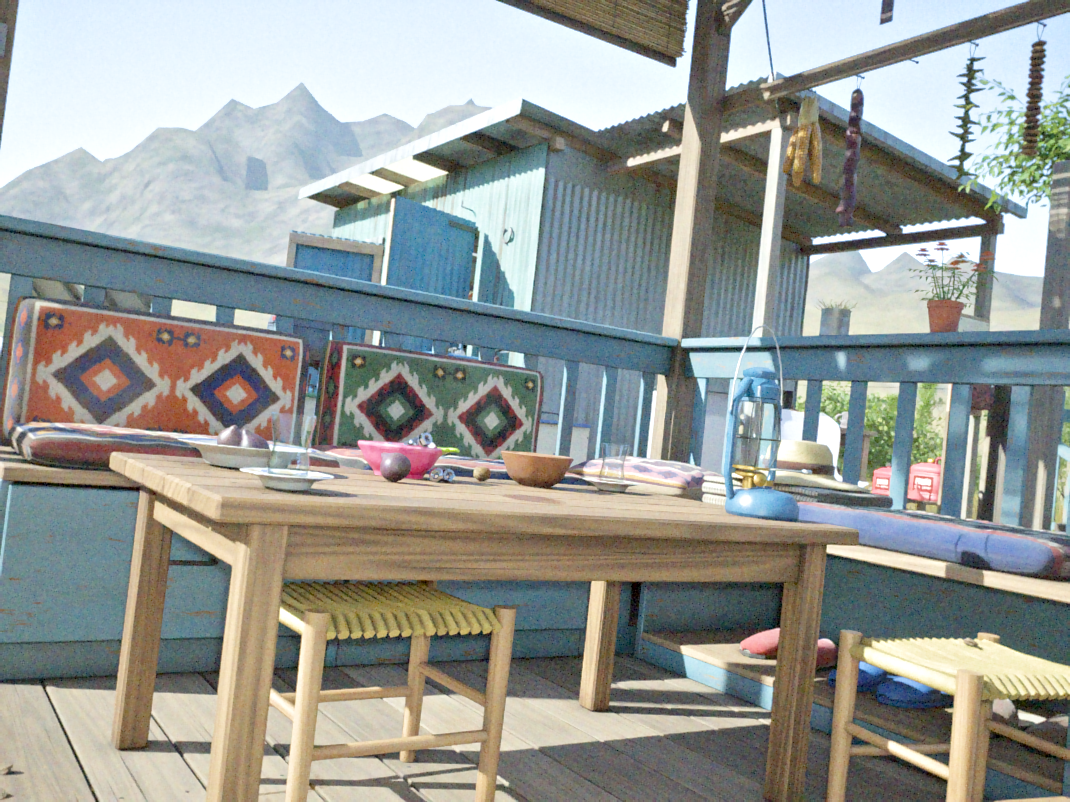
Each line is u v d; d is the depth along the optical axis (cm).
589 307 717.6
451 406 281.9
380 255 888.1
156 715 172.5
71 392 228.3
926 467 696.2
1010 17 261.0
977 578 179.2
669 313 347.6
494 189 747.2
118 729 153.8
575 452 496.0
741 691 226.3
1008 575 175.1
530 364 313.5
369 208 950.7
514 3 318.3
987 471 696.3
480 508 126.7
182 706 178.9
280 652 210.4
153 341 237.9
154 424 238.5
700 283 345.9
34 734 156.9
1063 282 374.0
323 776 152.2
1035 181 569.5
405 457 157.2
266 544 112.3
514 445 294.1
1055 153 556.9
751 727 204.7
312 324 541.6
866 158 623.0
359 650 220.2
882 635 256.1
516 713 196.7
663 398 345.3
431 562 125.3
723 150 666.7
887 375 273.0
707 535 145.5
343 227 1001.1
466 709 196.0
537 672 231.8
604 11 333.7
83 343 229.4
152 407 238.0
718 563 152.1
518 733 184.0
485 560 129.6
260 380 252.1
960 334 252.5
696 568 149.7
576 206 707.7
